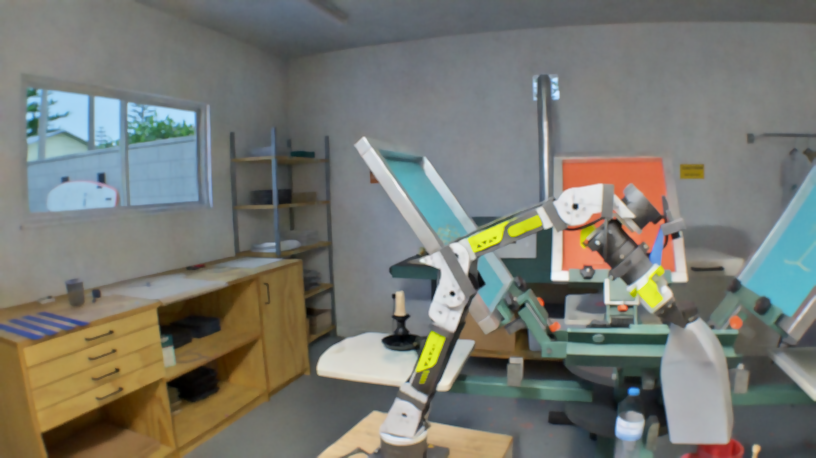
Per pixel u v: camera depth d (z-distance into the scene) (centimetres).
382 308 424.0
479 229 82.6
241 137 372.7
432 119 394.5
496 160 380.9
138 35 264.8
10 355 142.5
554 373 333.7
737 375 117.2
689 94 328.1
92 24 230.8
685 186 335.6
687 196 335.7
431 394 85.7
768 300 104.7
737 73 314.2
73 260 227.4
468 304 83.0
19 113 193.5
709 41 318.6
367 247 423.3
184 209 317.2
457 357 149.6
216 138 343.6
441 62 387.6
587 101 353.9
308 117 431.2
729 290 128.9
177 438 225.4
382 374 136.9
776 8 272.1
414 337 166.1
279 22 330.2
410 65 396.3
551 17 333.8
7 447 155.0
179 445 218.5
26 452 148.3
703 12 298.8
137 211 276.3
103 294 219.8
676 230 64.4
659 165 186.7
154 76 281.0
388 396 306.9
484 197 386.6
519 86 369.5
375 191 416.2
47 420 147.6
